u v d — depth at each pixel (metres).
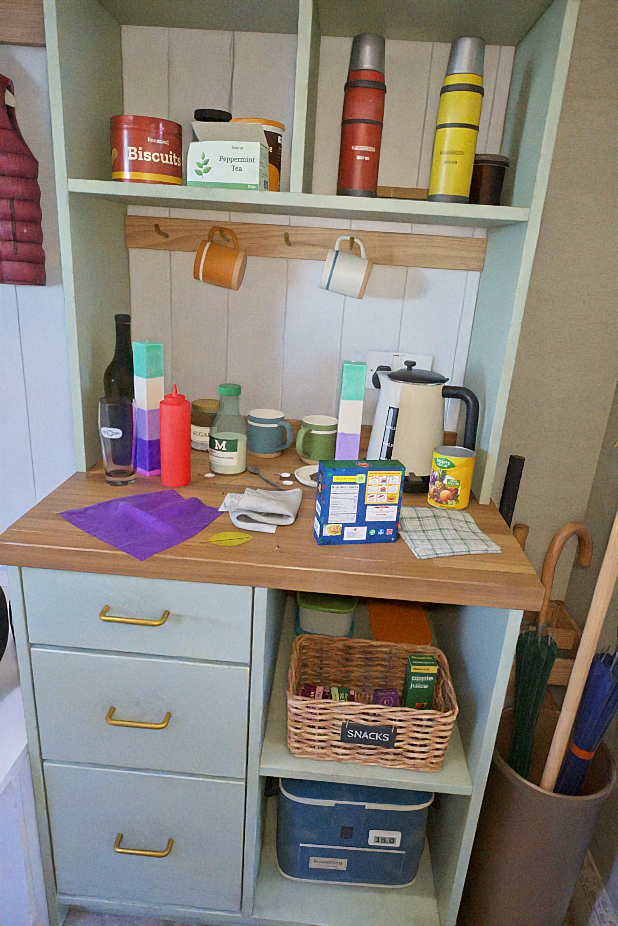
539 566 1.503
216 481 1.162
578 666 0.926
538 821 1.055
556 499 1.441
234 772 1.043
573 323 1.303
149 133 1.008
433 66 1.148
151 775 1.057
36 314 1.353
